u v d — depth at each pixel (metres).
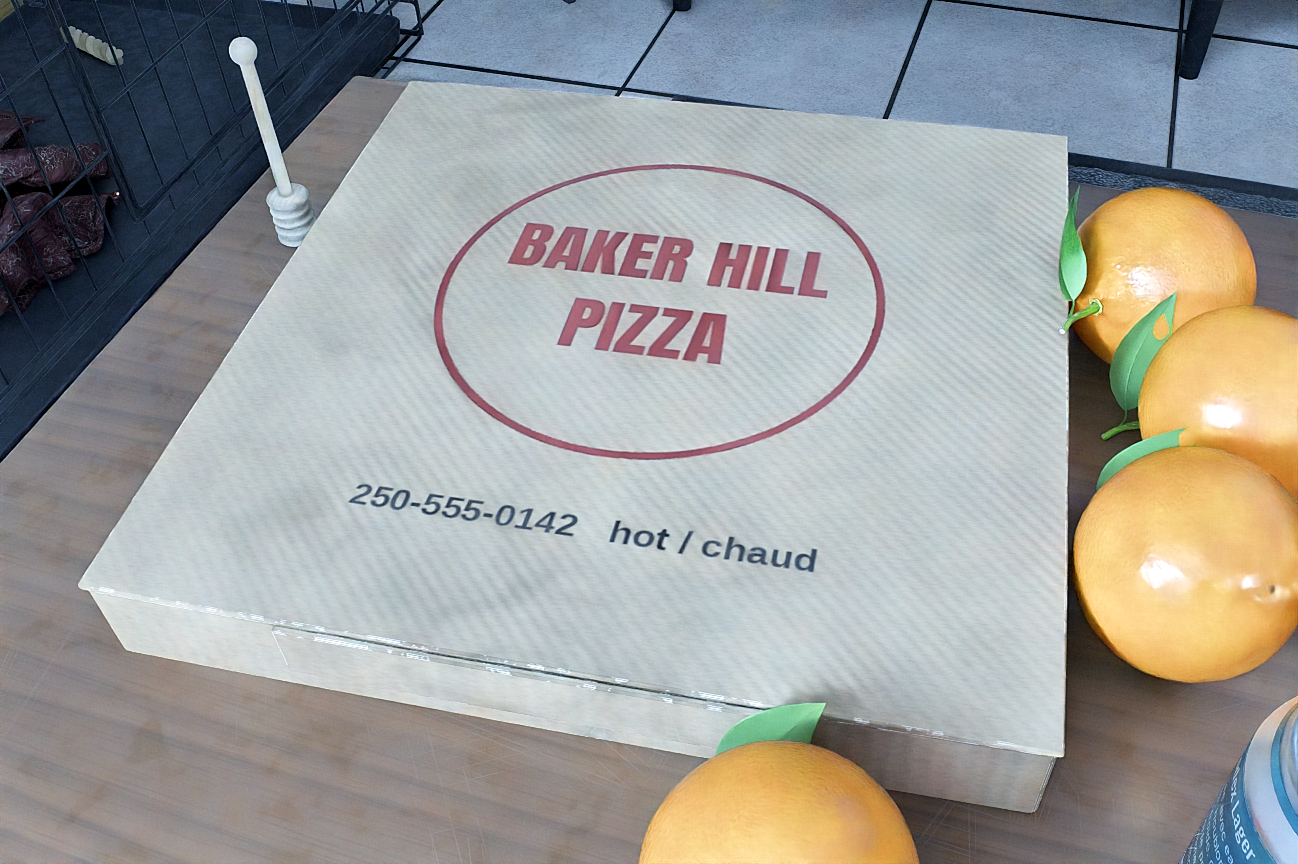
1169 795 0.406
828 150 0.592
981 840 0.399
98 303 1.268
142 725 0.441
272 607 0.423
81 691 0.452
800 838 0.321
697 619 0.412
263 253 0.626
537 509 0.448
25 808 0.420
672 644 0.406
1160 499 0.398
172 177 1.215
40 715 0.445
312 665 0.428
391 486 0.458
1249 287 0.494
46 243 1.267
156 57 1.612
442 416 0.482
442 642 0.410
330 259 0.552
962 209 0.557
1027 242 0.539
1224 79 1.485
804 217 0.557
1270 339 0.439
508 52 1.594
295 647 0.421
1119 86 1.482
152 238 1.206
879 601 0.414
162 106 1.527
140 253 1.323
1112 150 1.392
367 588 0.427
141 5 1.713
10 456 0.536
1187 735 0.420
